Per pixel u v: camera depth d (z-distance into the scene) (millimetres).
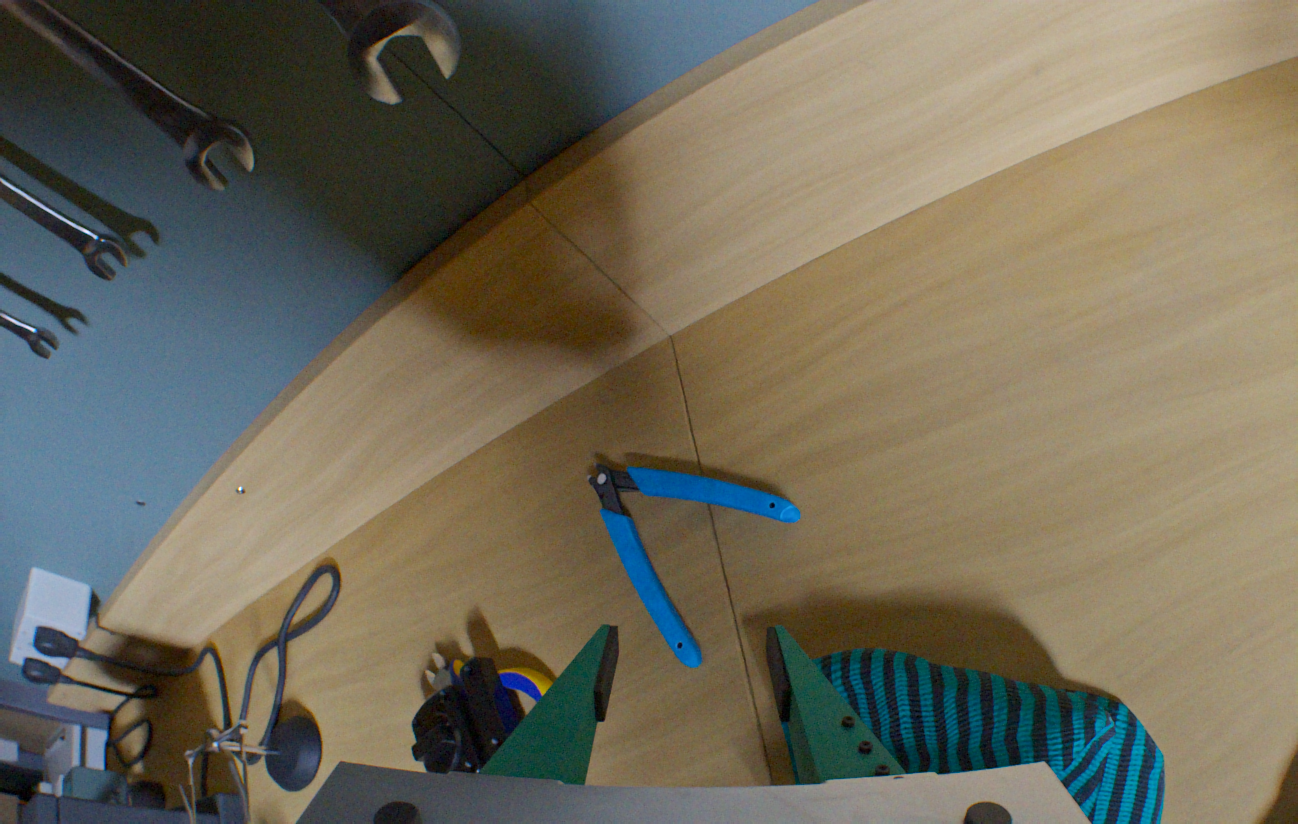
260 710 458
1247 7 203
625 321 339
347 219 253
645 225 286
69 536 370
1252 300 218
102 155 169
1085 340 251
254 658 473
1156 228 248
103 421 292
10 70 113
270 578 483
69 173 166
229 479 356
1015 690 198
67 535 368
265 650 468
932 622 247
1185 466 217
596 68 227
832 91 241
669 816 74
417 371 329
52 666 467
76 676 576
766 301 335
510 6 194
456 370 337
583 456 359
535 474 373
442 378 339
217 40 158
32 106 132
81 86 140
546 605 338
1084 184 271
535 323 323
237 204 222
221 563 441
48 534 357
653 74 236
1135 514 222
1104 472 232
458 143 239
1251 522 198
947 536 255
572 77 228
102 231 197
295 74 185
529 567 352
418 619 385
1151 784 182
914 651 246
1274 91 231
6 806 1573
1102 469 233
